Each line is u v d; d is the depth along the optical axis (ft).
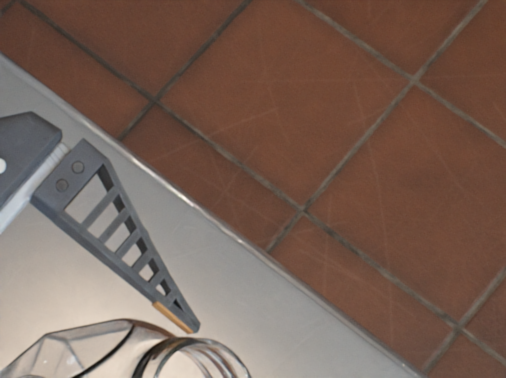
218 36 6.172
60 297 2.923
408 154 5.955
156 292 1.663
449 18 6.186
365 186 5.905
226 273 2.936
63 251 2.960
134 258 2.952
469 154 5.950
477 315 5.695
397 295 5.730
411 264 5.777
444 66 6.102
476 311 5.701
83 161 1.652
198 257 2.950
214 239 2.964
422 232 5.827
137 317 2.905
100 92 6.083
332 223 5.848
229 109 6.044
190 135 6.002
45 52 6.157
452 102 6.039
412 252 5.796
